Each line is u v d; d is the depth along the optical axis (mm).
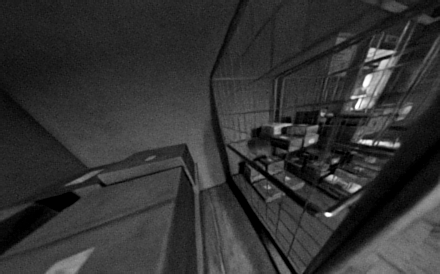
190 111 787
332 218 610
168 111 736
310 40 892
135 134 723
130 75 597
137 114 681
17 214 259
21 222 260
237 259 576
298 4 750
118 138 698
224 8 621
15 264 172
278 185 354
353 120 628
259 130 1099
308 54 940
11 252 191
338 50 527
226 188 1138
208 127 888
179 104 742
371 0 917
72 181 472
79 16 465
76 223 236
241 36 708
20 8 413
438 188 87
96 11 475
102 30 502
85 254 173
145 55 586
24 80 482
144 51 578
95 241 192
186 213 313
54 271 157
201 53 669
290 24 785
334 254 209
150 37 565
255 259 567
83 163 686
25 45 448
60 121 574
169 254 171
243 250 610
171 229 203
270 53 820
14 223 251
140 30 543
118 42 534
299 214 656
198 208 438
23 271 162
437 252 512
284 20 760
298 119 945
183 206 315
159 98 688
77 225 230
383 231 127
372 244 141
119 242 186
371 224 136
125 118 668
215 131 926
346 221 176
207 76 733
